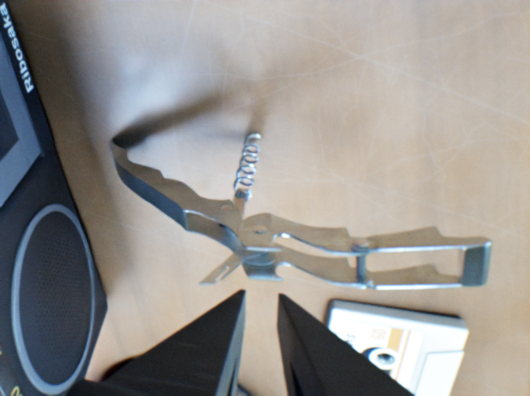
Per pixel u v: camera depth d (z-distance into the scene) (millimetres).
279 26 223
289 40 224
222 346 100
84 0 245
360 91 224
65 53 261
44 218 255
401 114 222
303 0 215
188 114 254
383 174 237
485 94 208
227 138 253
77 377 266
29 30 261
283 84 233
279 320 125
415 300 260
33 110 263
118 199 291
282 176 253
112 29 247
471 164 222
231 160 258
